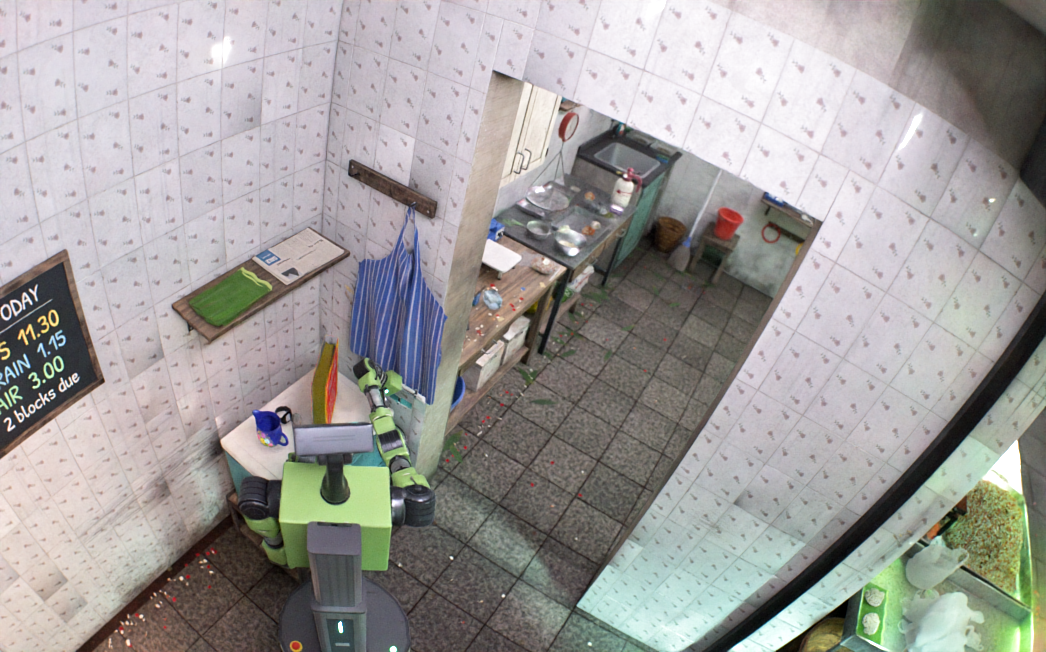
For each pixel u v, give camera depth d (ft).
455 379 8.440
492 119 5.637
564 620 8.303
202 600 6.985
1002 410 4.043
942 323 4.096
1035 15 2.320
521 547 9.170
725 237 16.016
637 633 8.149
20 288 3.606
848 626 5.914
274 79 5.328
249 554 7.812
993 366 3.949
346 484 4.727
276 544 5.196
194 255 5.517
